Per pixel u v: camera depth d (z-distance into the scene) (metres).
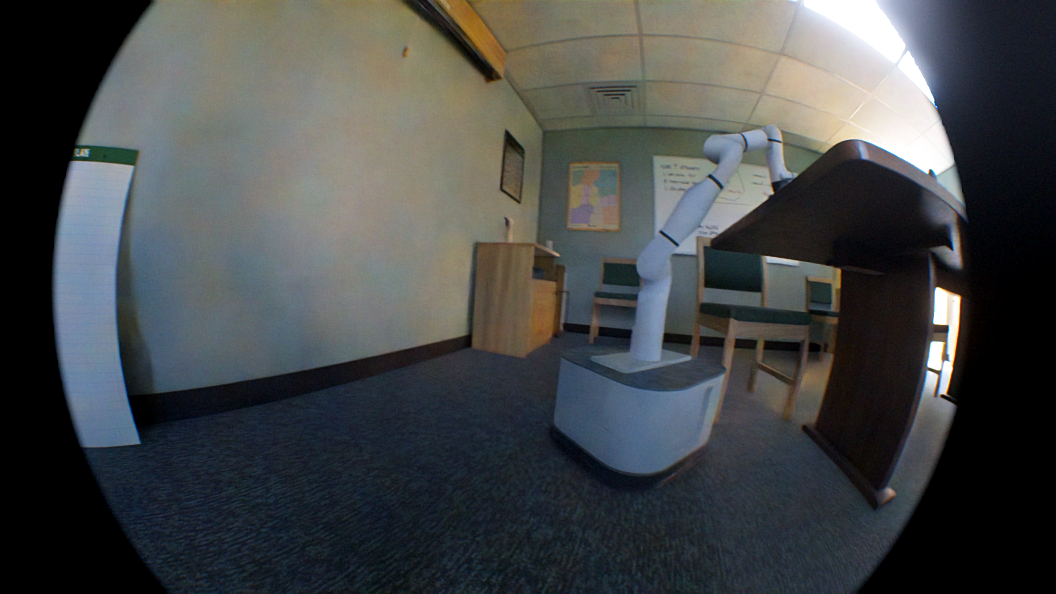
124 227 0.219
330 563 0.269
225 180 0.566
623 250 2.958
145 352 0.310
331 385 1.052
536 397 1.256
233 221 0.626
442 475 0.637
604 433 0.659
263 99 0.604
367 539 0.363
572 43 1.712
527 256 1.945
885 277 0.313
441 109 1.556
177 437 0.325
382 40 1.007
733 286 1.256
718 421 0.919
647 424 0.581
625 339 2.883
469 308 2.105
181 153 0.375
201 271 0.531
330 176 0.978
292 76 0.676
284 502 0.369
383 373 1.349
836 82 0.764
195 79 0.308
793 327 0.792
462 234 1.943
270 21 0.459
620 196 2.963
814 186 0.264
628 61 1.798
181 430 0.362
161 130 0.266
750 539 0.295
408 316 1.518
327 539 0.324
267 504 0.336
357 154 1.082
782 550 0.210
